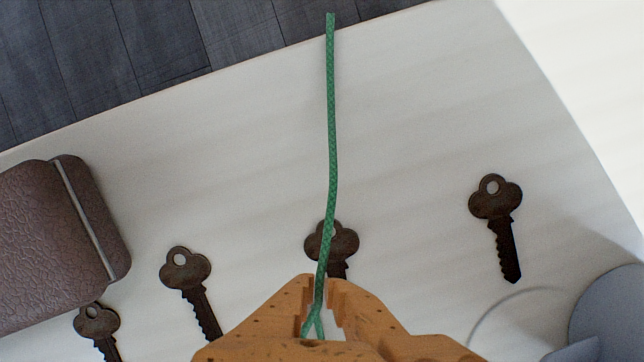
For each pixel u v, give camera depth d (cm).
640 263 17.6
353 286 13.7
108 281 15.2
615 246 17.5
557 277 17.8
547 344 18.3
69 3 86.6
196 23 87.3
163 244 17.7
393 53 16.4
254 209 17.4
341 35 16.3
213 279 17.9
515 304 18.0
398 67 16.5
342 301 13.2
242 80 16.6
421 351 7.9
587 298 17.1
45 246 13.6
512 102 16.6
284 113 16.8
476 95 16.6
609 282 16.7
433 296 17.9
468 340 18.2
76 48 88.1
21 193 13.4
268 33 87.5
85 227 15.4
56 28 87.4
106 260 15.7
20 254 13.7
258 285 17.9
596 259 17.6
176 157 17.1
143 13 87.0
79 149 17.1
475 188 17.2
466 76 16.5
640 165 17.0
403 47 16.3
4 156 17.1
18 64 88.7
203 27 87.3
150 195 17.3
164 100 16.7
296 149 17.0
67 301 14.0
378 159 17.0
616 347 14.3
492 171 17.1
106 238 16.1
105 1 86.5
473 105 16.7
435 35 16.3
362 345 8.0
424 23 16.2
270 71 16.5
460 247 17.6
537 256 17.6
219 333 18.0
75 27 87.4
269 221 17.5
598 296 16.6
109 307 18.1
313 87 16.6
